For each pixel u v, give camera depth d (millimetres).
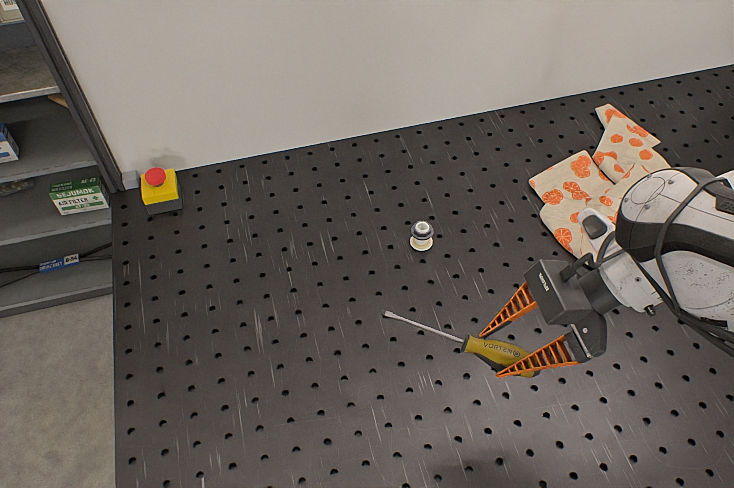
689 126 1457
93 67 1156
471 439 1021
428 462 1000
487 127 1466
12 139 1722
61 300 2191
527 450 1015
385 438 1024
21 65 1573
